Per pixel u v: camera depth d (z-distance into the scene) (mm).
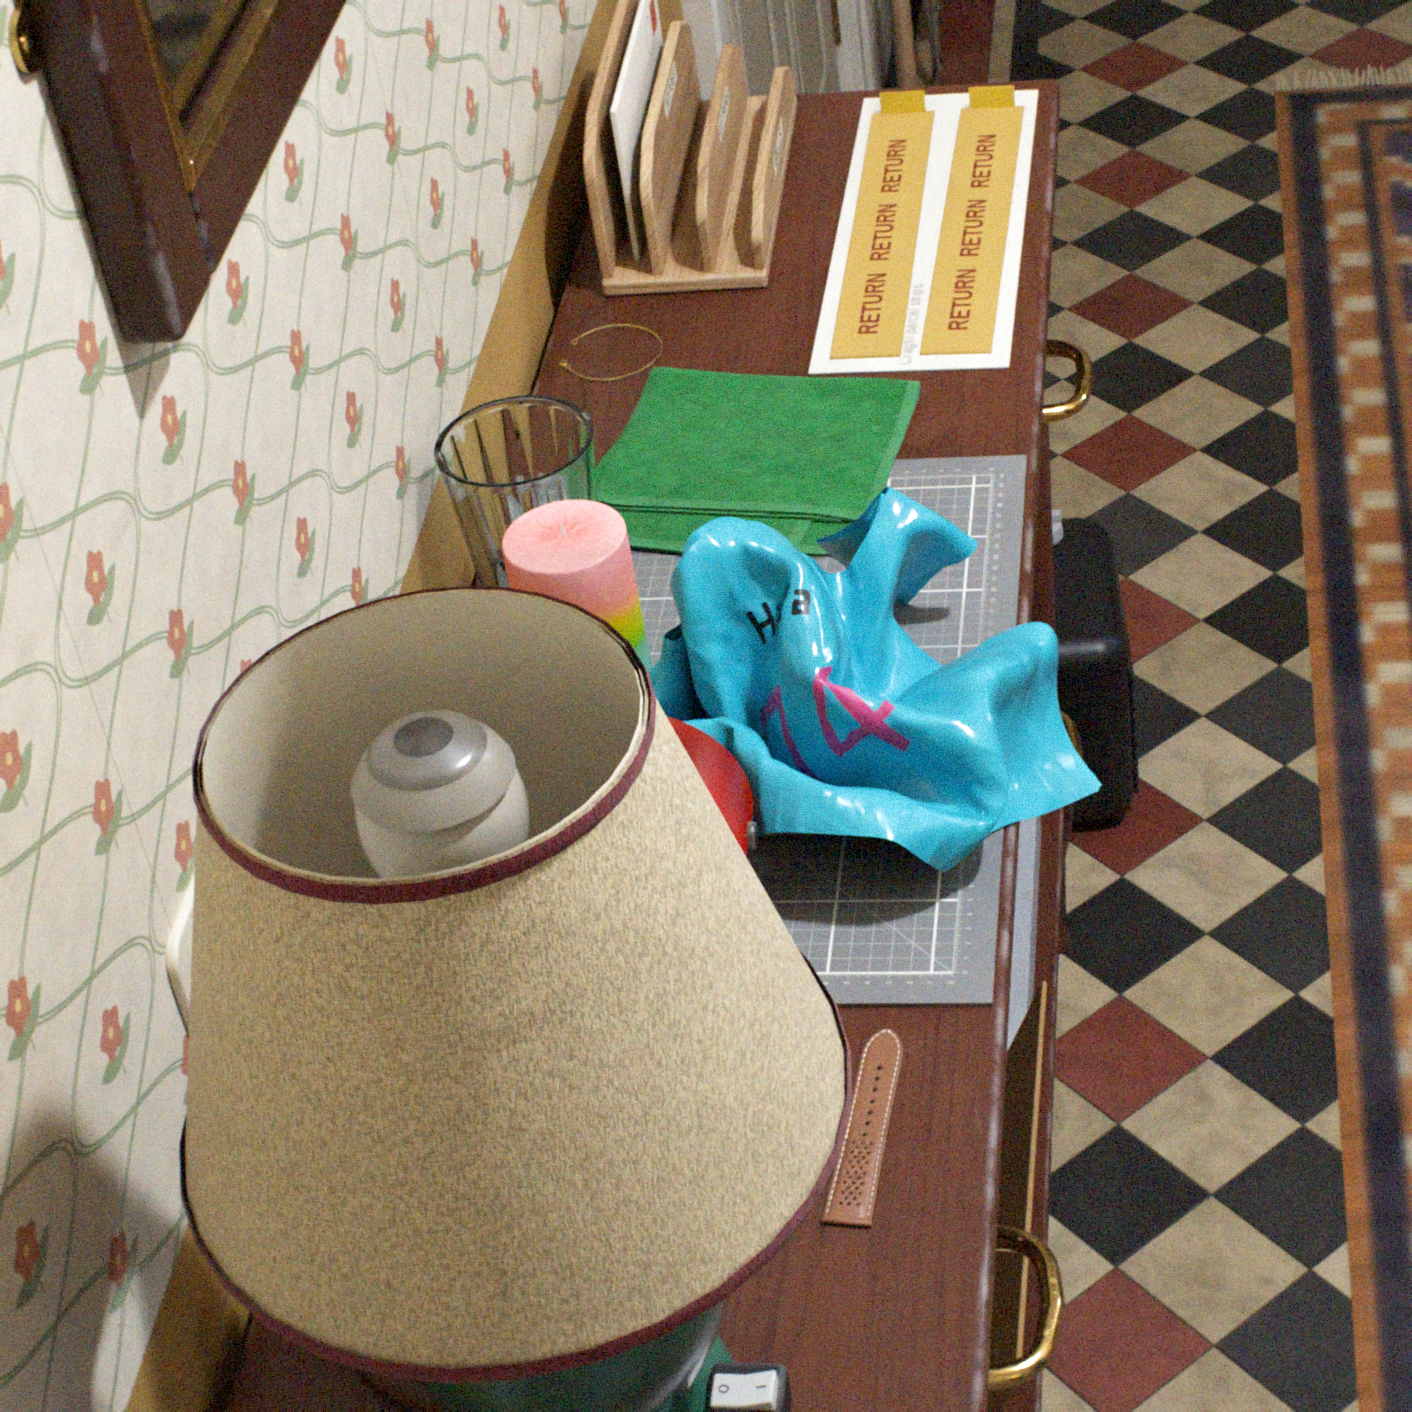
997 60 3842
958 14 3963
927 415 1726
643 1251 953
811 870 1420
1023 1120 1827
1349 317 3238
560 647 1010
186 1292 1205
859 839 1434
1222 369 3197
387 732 952
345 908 891
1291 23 3818
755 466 1687
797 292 1856
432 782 932
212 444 1254
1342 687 2740
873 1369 1183
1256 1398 2128
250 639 1299
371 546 1490
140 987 1157
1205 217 3457
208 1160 995
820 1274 1225
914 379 1759
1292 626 2829
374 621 1004
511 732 1067
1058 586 2560
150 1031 1167
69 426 1097
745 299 1857
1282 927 2506
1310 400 3120
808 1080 1006
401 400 1551
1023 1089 1855
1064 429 3145
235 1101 960
